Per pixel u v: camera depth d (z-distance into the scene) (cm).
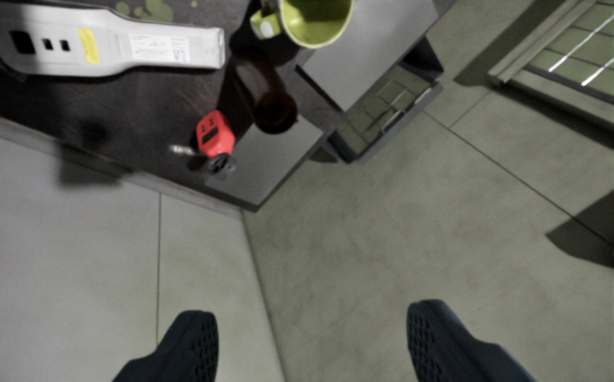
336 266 115.5
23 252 82.6
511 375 6.4
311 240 129.9
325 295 114.0
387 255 102.3
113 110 39.3
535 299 71.4
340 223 122.0
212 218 155.3
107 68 31.3
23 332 70.4
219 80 41.3
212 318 10.1
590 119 75.5
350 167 129.8
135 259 105.7
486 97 98.6
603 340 61.6
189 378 7.4
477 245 84.2
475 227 86.3
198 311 9.8
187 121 43.7
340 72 44.9
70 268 88.2
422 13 43.0
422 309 9.1
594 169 72.7
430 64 109.1
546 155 80.7
